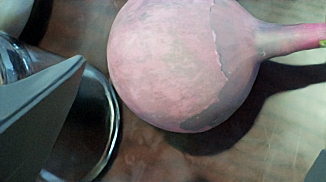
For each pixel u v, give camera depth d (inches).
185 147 8.26
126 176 8.84
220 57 5.82
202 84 5.80
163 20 5.79
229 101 6.22
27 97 2.73
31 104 2.70
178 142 8.36
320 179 3.89
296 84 7.38
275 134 7.40
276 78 7.59
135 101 6.25
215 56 5.77
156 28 5.77
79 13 10.49
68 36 10.54
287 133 7.30
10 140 2.50
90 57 10.02
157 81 5.80
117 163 9.02
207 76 5.77
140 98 6.10
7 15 9.60
